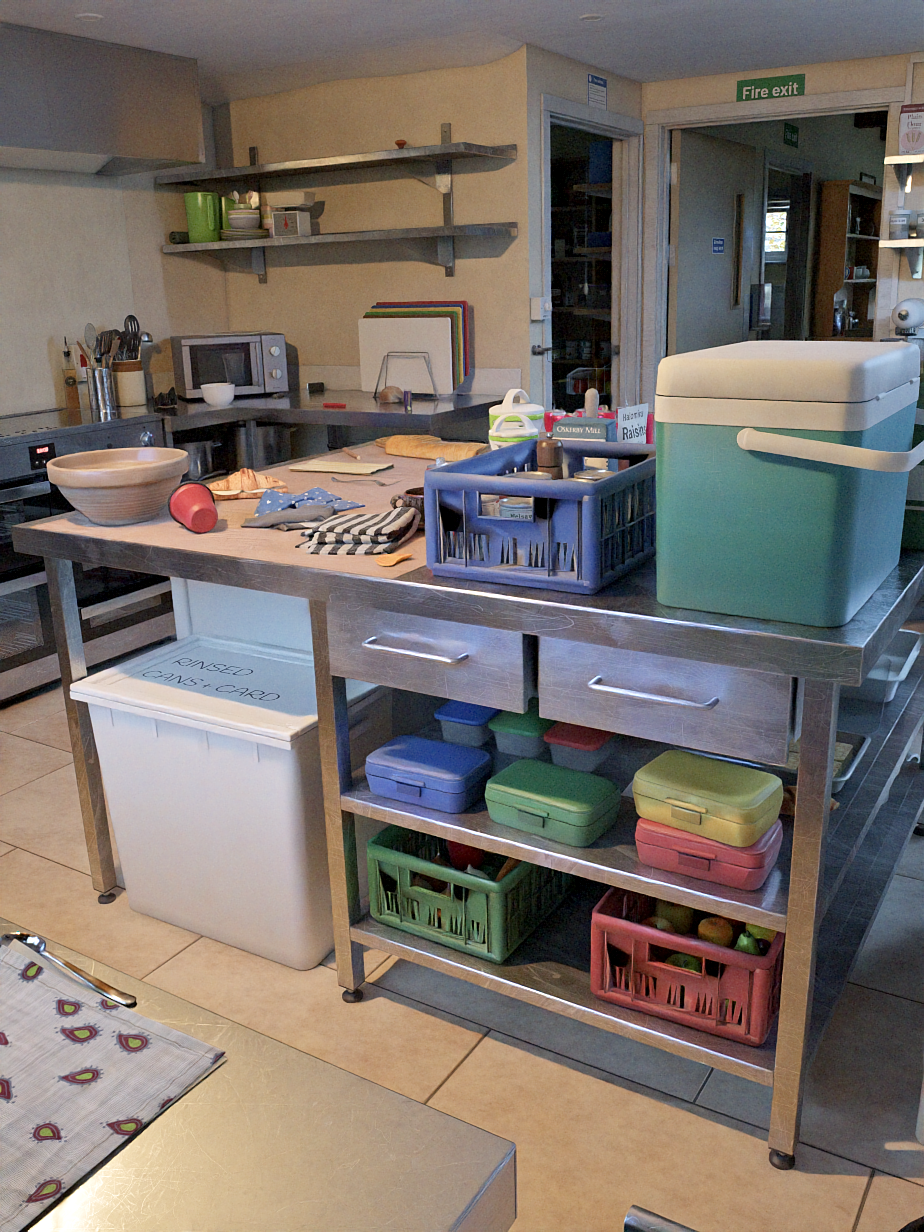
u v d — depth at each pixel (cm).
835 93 448.7
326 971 222.9
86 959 76.9
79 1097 63.1
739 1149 173.4
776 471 141.1
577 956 195.5
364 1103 62.6
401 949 200.9
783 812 185.4
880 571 160.4
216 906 230.1
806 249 755.0
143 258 464.2
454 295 445.4
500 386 444.6
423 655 171.9
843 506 138.4
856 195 844.4
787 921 156.8
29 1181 57.0
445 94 423.3
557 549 164.4
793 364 136.6
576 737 204.1
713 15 363.5
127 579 402.6
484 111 416.7
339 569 180.4
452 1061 195.8
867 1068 190.2
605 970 180.1
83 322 442.0
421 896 199.6
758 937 191.8
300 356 496.0
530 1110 183.5
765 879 165.6
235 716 210.2
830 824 182.3
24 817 292.0
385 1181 57.0
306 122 460.6
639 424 233.0
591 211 673.3
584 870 173.8
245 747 210.0
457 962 194.9
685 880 166.9
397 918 204.7
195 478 467.0
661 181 500.6
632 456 193.0
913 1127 176.3
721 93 474.1
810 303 783.0
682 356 147.1
